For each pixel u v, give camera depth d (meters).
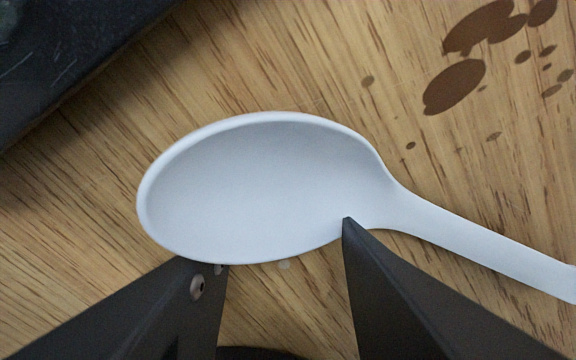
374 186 0.090
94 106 0.082
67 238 0.102
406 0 0.074
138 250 0.106
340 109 0.085
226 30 0.075
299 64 0.080
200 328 0.061
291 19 0.075
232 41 0.076
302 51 0.078
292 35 0.076
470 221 0.097
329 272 0.114
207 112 0.084
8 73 0.062
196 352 0.058
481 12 0.075
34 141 0.086
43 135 0.086
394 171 0.095
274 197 0.077
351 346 0.135
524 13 0.076
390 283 0.051
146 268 0.110
